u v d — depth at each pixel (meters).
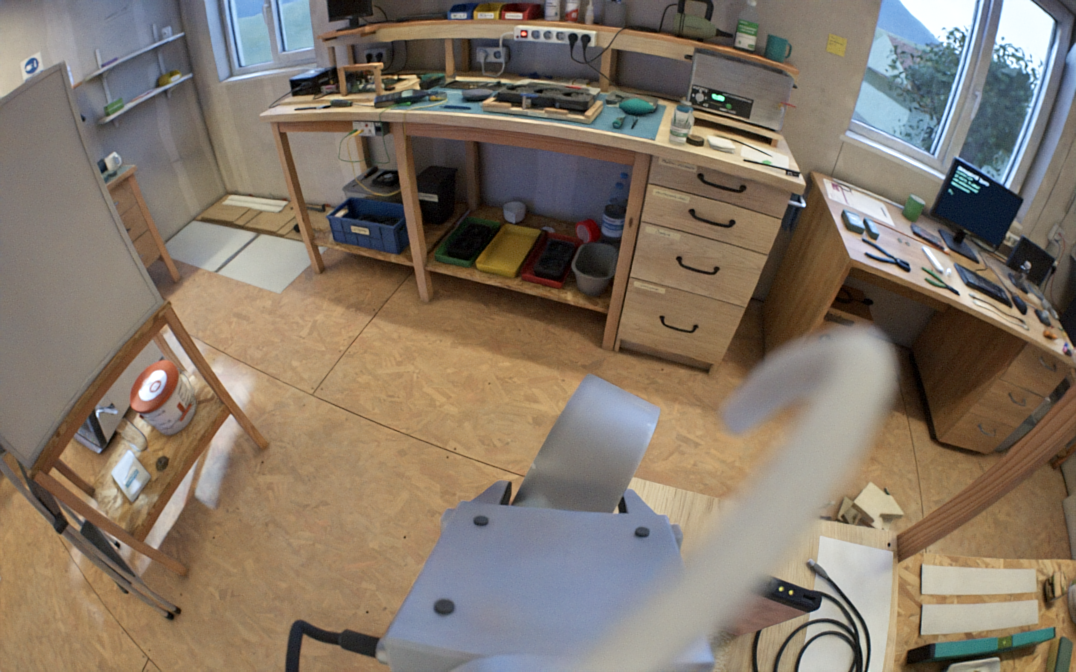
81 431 0.971
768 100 1.102
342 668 0.901
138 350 0.808
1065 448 1.122
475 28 1.404
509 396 1.610
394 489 1.327
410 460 1.406
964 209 1.102
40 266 0.488
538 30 1.332
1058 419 0.188
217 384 1.113
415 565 1.155
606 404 0.245
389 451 1.425
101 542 0.789
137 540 0.809
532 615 0.111
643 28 1.264
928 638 0.331
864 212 1.275
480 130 1.290
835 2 0.999
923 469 1.335
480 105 1.284
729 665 0.325
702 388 1.654
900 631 0.352
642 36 1.258
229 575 1.034
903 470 1.344
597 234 1.892
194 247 2.302
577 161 1.877
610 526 0.164
